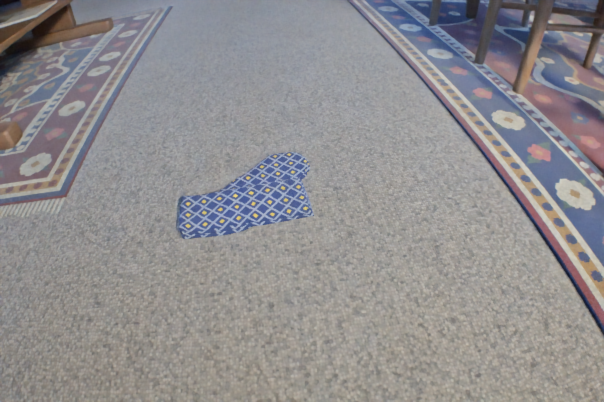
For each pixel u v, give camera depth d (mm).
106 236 551
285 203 583
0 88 1058
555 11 853
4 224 577
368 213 566
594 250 473
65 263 511
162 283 484
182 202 584
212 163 675
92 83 982
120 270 501
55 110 877
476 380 366
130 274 496
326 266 497
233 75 953
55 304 457
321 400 366
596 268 449
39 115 867
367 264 496
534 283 451
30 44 1331
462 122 734
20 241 546
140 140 747
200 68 1004
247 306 456
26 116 872
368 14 1305
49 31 1323
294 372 391
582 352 370
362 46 1072
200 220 557
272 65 987
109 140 757
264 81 915
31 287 477
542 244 499
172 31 1295
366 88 866
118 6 1760
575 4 1637
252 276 490
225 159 682
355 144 699
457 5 1433
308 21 1275
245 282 483
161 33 1290
